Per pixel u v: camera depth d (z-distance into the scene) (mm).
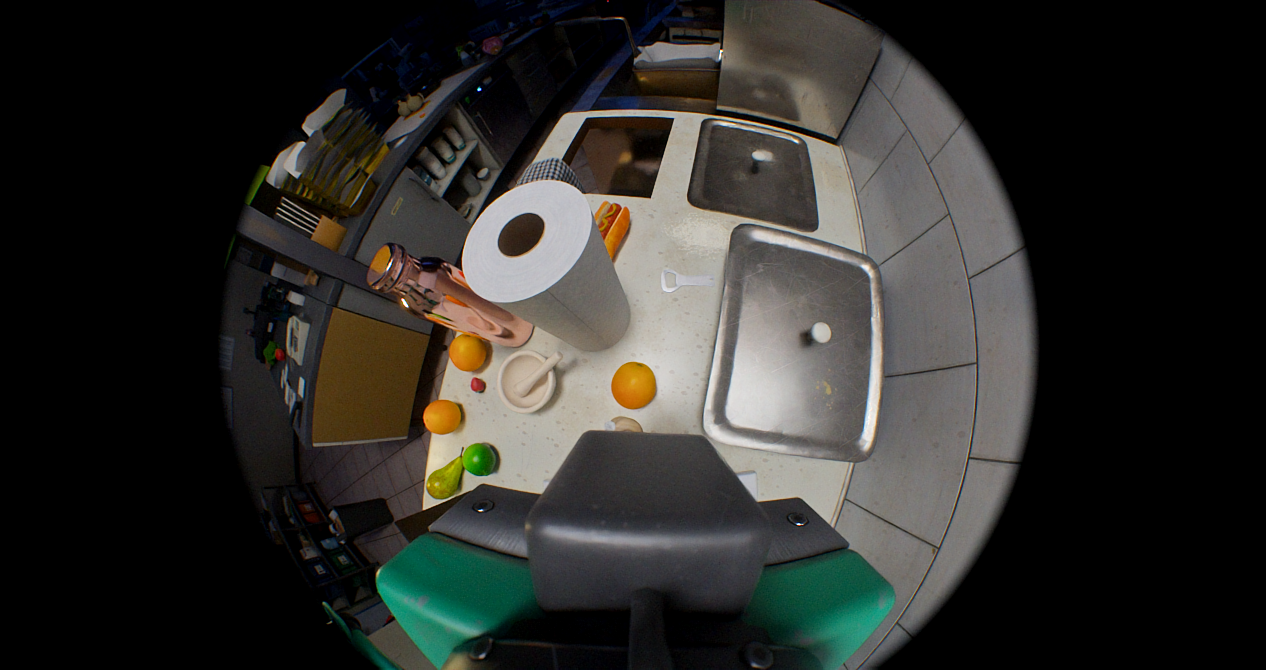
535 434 389
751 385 297
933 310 196
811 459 318
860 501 252
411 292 205
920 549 115
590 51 1774
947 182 136
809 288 307
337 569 899
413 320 1170
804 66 268
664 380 376
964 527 73
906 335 246
